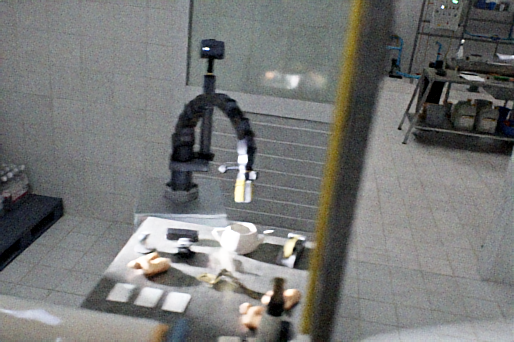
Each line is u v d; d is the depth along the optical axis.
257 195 3.351
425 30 8.891
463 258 3.615
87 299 1.550
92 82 3.280
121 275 1.679
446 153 5.721
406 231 3.909
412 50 8.690
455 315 2.997
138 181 3.490
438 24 8.302
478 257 3.648
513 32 8.696
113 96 3.294
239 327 1.499
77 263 3.116
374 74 0.812
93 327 0.626
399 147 5.759
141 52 3.162
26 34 3.229
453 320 2.951
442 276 3.372
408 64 9.136
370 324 2.847
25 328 0.624
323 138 3.146
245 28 3.017
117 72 3.231
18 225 3.193
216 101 2.006
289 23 2.970
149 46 3.141
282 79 3.093
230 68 3.078
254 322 1.481
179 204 2.345
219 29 3.041
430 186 4.785
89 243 3.333
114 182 3.521
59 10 3.143
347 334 2.751
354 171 0.875
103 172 3.505
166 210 2.280
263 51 3.012
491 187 4.908
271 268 1.800
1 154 3.573
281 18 2.966
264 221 3.412
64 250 3.232
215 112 3.188
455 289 3.246
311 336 1.014
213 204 2.378
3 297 0.662
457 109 6.033
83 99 3.332
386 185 4.707
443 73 5.668
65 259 3.142
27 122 3.453
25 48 3.264
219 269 1.764
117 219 3.625
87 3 3.101
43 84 3.335
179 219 2.271
